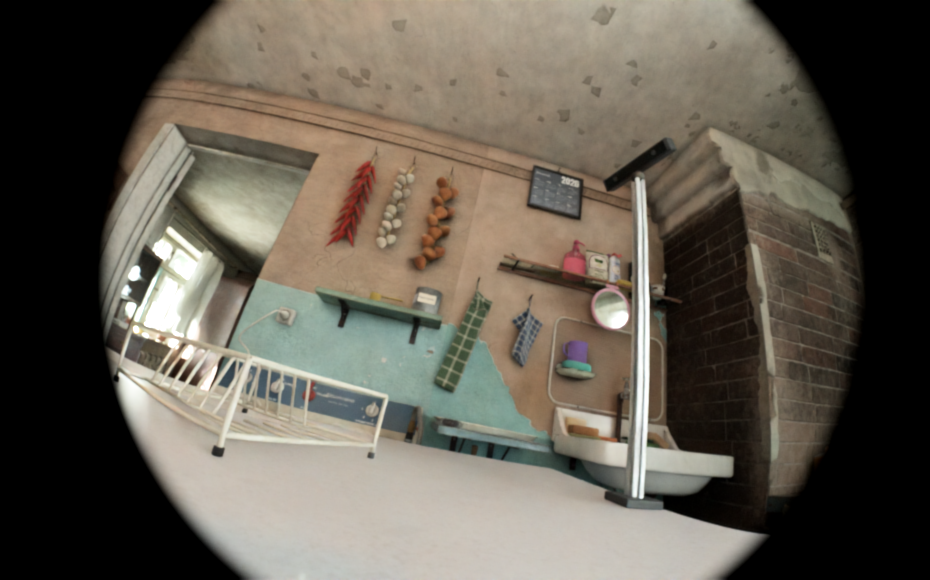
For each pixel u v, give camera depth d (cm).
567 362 138.5
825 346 114.0
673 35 113.8
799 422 99.5
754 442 100.4
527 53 134.2
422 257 145.7
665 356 158.7
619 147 169.9
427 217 154.3
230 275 444.2
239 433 26.5
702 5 100.6
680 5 103.1
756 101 127.5
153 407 32.0
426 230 159.5
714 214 148.2
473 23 126.2
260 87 171.0
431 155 176.5
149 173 145.9
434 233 149.4
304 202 153.1
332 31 136.8
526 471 66.1
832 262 133.1
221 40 143.0
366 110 177.7
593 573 17.8
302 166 175.8
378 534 18.4
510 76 145.5
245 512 15.8
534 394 140.5
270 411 51.8
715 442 116.4
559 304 158.3
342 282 142.8
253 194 282.3
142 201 146.0
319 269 142.9
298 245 145.0
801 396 103.1
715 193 145.8
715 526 32.6
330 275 142.9
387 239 148.3
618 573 18.0
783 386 103.0
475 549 19.3
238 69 160.2
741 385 112.5
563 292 161.1
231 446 29.2
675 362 151.6
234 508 15.8
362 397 121.1
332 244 148.2
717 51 114.1
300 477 26.2
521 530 25.0
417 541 18.7
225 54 151.4
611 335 156.7
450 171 174.9
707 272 144.8
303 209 151.7
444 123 177.5
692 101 136.7
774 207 136.3
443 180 160.9
